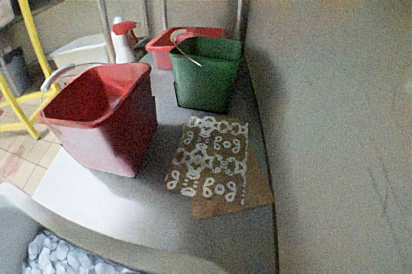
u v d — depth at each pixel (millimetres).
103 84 397
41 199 276
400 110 88
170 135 451
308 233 217
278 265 279
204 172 371
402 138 86
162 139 440
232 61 376
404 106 83
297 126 322
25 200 141
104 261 200
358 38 137
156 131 460
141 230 273
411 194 66
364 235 108
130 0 971
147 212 300
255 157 405
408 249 51
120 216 287
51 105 254
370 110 131
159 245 256
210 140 440
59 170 343
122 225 275
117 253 128
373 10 98
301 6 277
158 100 568
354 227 127
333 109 204
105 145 251
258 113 647
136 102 306
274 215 365
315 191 228
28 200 143
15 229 153
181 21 1100
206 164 387
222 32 944
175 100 570
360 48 137
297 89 328
